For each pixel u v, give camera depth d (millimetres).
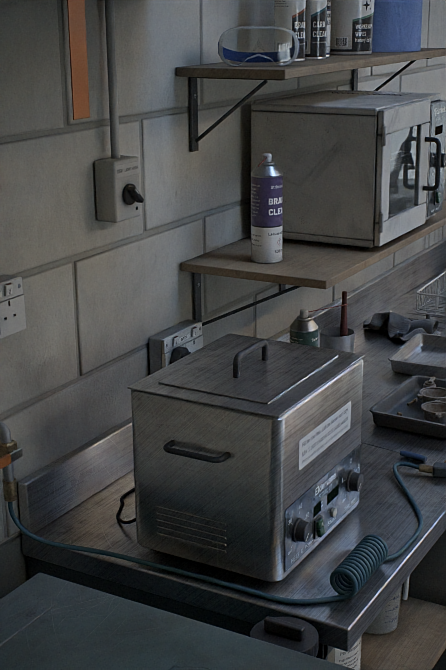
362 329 3026
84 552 1819
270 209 2171
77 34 879
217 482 1690
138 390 1724
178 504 1741
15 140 1742
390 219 2309
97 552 1778
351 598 1669
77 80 887
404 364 2647
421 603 2420
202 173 2256
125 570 1779
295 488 1689
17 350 1813
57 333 1902
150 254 2126
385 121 2207
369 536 1762
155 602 1778
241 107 2362
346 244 2311
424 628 2324
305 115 2280
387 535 1863
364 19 2450
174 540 1765
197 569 1759
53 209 1844
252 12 2346
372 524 1903
